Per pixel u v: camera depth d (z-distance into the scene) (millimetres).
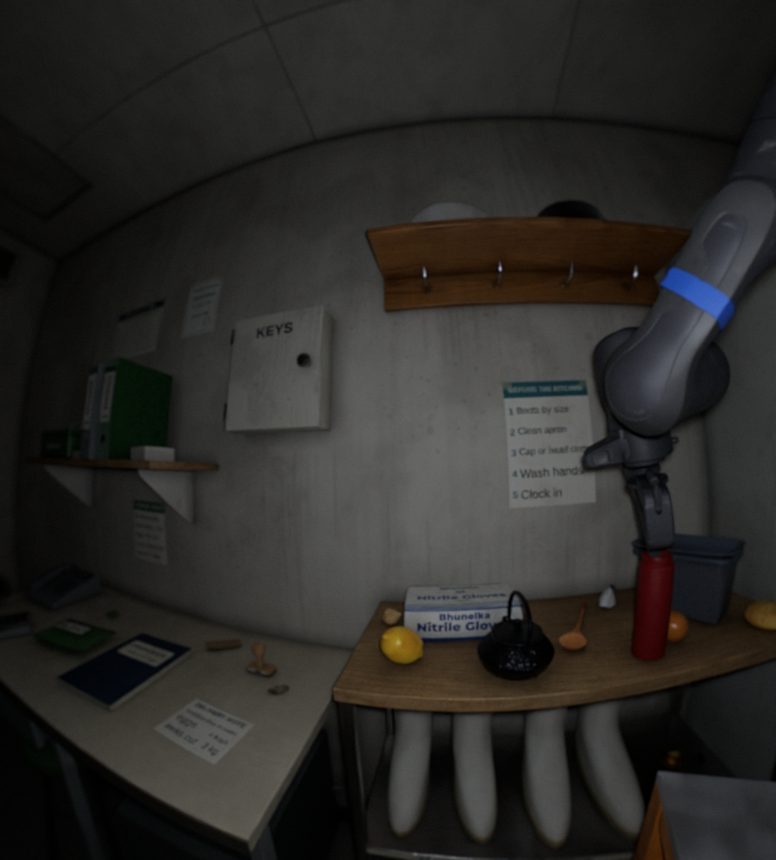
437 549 681
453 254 664
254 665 546
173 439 844
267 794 254
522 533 655
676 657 307
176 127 739
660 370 227
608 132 747
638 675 298
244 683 497
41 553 940
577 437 660
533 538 649
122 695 360
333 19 497
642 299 652
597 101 684
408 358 750
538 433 677
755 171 123
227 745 327
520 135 796
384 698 342
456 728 489
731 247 149
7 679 296
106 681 380
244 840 186
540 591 628
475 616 484
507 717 588
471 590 571
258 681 511
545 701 306
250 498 773
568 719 559
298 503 749
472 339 731
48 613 551
